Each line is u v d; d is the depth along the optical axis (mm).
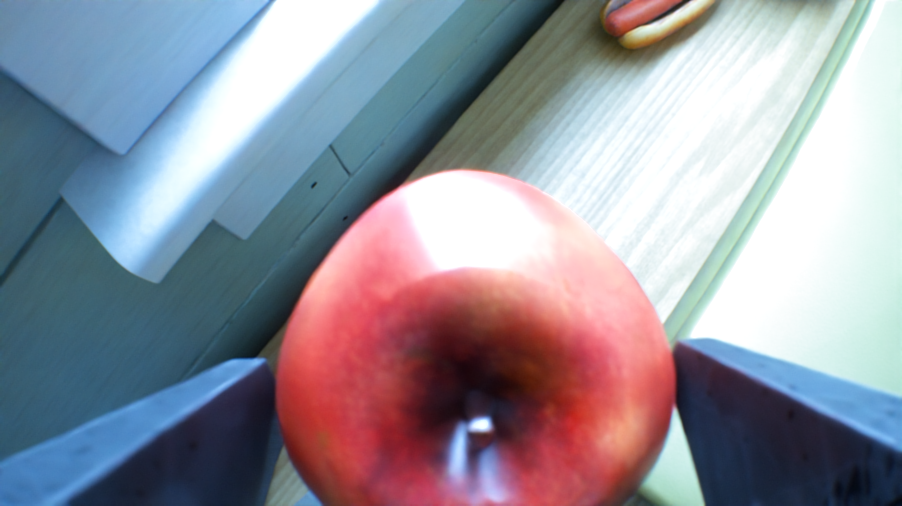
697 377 88
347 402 77
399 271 78
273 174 283
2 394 222
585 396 77
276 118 200
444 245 78
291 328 92
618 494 79
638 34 386
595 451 77
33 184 181
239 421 83
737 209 378
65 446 53
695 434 89
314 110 278
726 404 78
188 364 357
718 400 80
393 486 78
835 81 292
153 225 185
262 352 383
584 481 77
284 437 89
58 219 201
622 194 389
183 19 176
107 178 192
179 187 187
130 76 172
